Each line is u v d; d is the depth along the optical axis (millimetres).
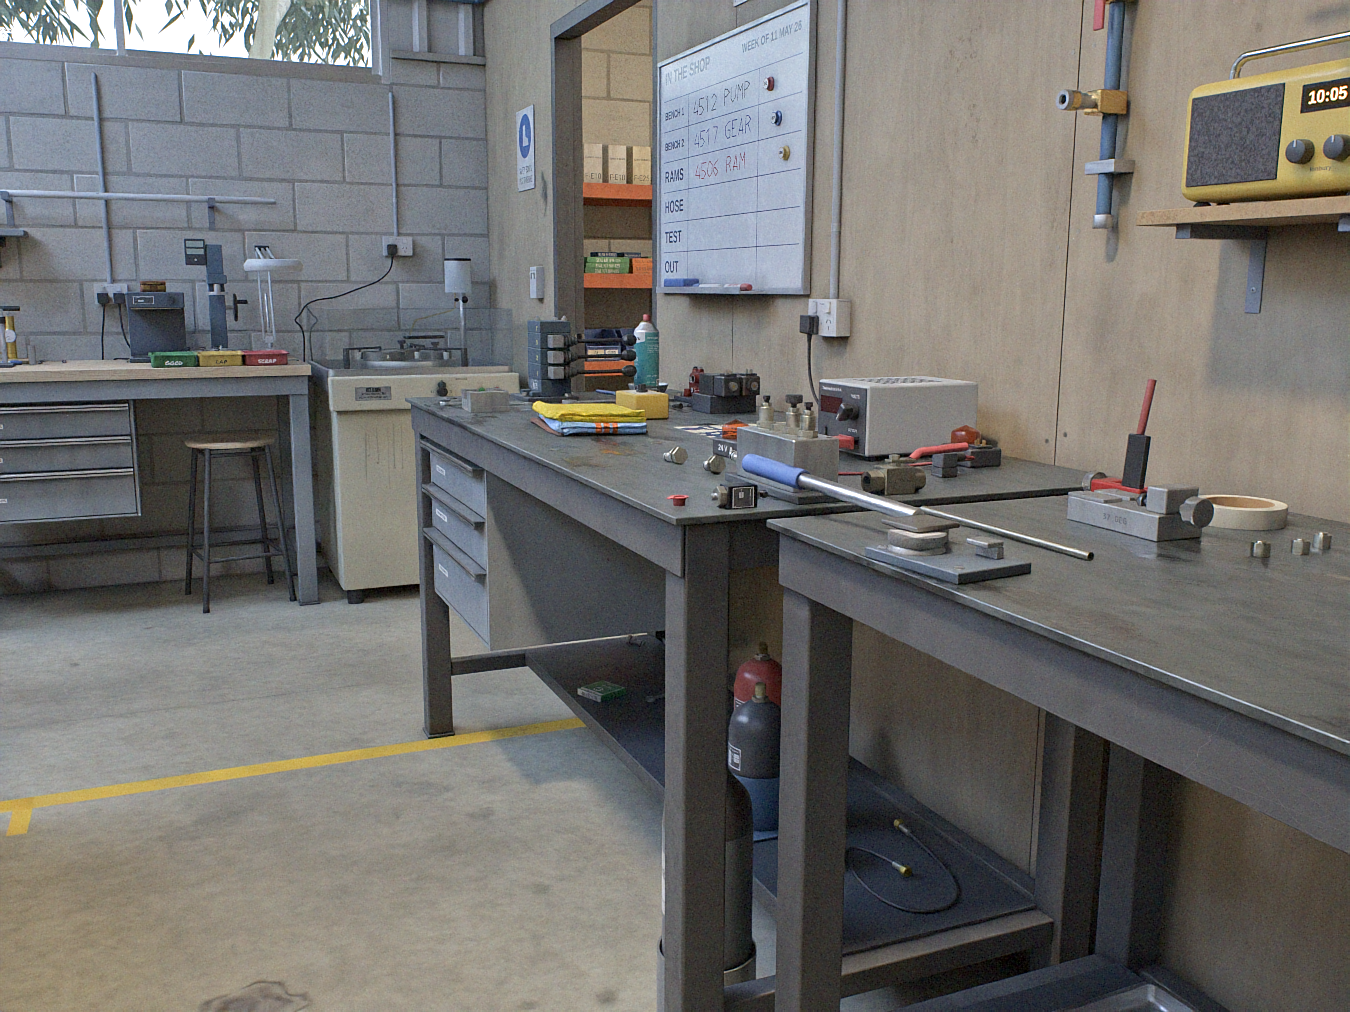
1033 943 1857
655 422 2502
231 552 4898
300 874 2411
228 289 4728
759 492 1542
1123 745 941
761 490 1641
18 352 4474
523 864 2456
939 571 1153
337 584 4764
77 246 4493
